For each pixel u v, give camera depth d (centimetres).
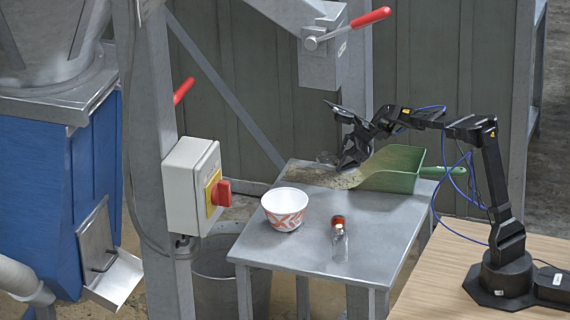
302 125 460.8
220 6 446.9
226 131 473.4
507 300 338.8
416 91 438.3
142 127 244.8
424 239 378.8
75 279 335.1
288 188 359.3
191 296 270.2
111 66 327.0
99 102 318.4
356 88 369.5
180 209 249.7
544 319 333.4
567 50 564.3
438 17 421.8
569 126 514.4
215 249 428.7
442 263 354.2
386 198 366.6
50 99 314.9
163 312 267.0
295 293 437.3
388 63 436.5
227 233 427.2
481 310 337.4
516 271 336.5
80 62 319.6
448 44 425.4
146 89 240.1
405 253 345.9
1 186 325.2
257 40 449.5
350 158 382.1
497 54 421.3
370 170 377.3
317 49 325.3
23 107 316.4
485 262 340.2
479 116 335.0
